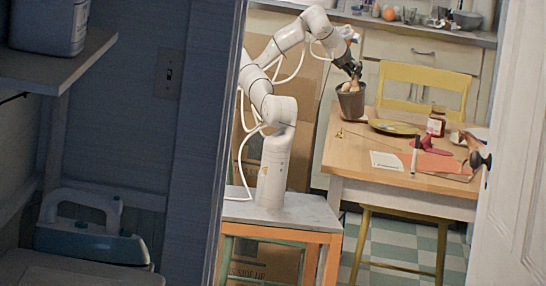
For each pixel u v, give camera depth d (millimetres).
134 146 3798
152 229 3826
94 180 3825
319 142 7543
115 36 3567
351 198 5244
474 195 5149
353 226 7427
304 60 6435
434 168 5352
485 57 7372
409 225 7593
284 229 4810
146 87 3768
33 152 3782
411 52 7405
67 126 3808
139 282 3358
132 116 3785
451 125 6128
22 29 3203
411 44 7398
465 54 7378
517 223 4383
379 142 5582
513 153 4538
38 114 3779
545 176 4205
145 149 3796
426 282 6753
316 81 5858
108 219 3490
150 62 3755
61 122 3723
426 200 5216
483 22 7557
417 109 6378
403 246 7230
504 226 4544
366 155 5418
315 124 6124
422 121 6025
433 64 7404
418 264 7015
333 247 4841
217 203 3812
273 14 7447
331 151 5397
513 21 4642
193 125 3753
